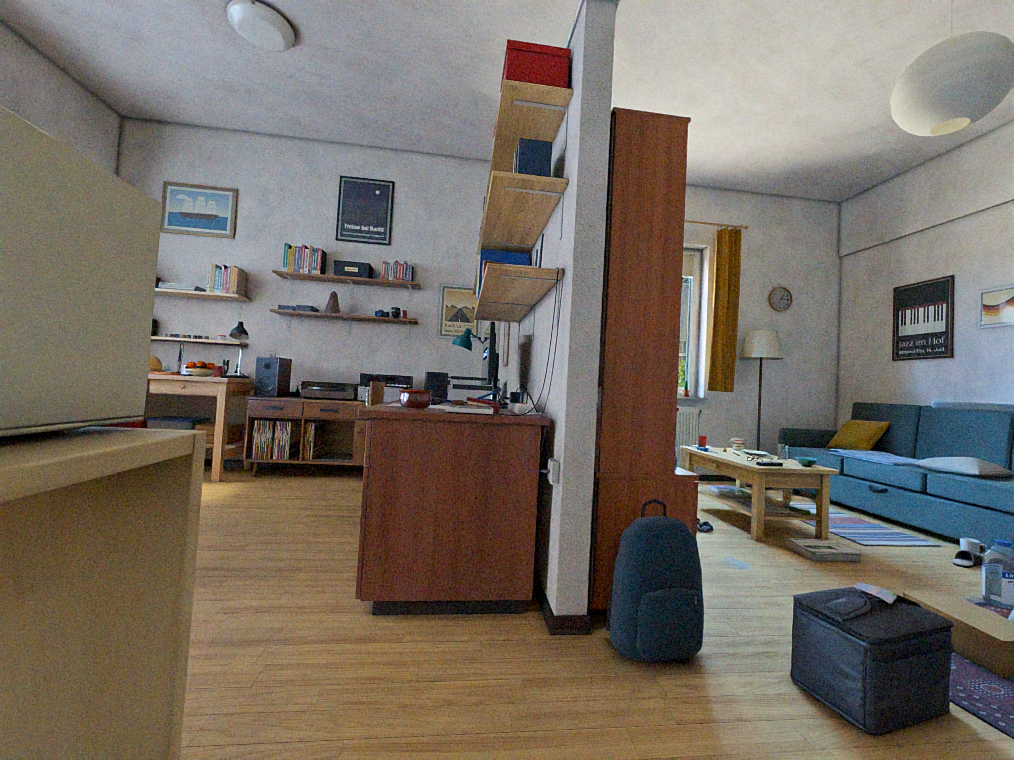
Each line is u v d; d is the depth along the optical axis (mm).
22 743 311
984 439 3157
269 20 2642
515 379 2903
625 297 1601
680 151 1647
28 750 311
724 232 4391
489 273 1694
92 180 280
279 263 3999
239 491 3091
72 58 3160
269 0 2579
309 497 3036
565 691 1220
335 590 1727
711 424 4489
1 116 224
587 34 1593
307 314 3856
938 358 3715
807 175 4221
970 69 1950
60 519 318
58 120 3276
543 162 1758
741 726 1125
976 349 3446
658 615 1327
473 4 2530
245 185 3982
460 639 1442
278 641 1377
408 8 2581
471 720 1096
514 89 1686
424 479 1578
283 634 1415
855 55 2747
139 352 330
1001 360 3283
